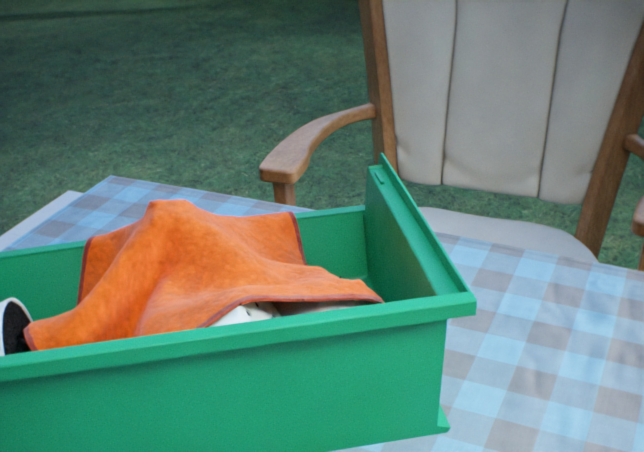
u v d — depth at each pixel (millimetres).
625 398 615
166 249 626
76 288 737
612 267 773
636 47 1232
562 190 1379
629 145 1296
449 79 1387
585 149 1331
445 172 1464
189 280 613
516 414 607
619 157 1323
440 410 608
